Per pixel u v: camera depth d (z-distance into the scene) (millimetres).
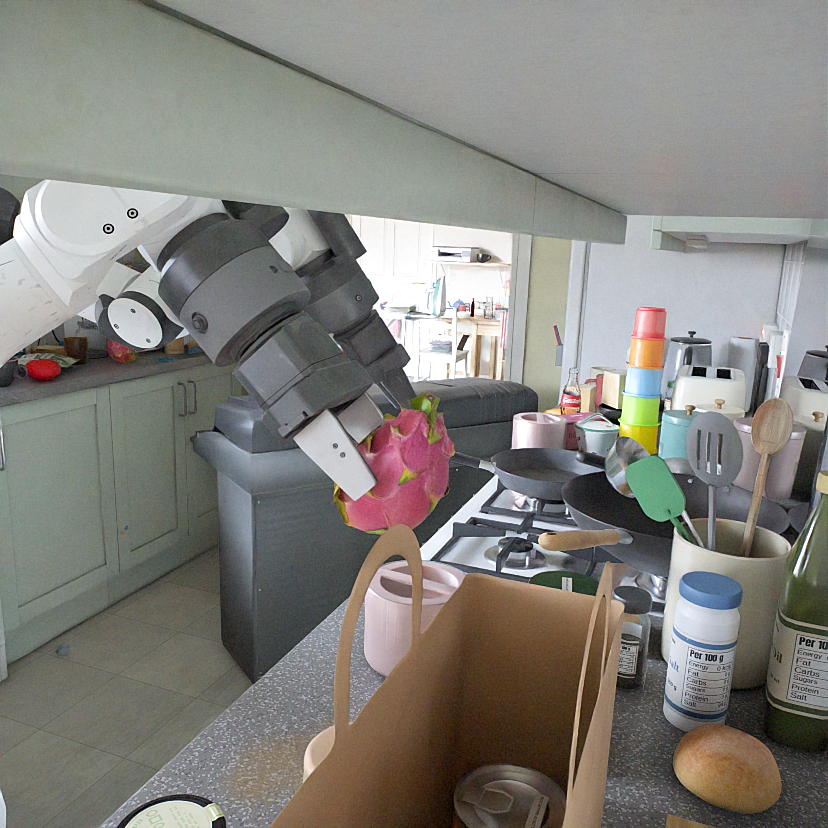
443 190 308
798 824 635
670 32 157
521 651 530
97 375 2552
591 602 504
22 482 2349
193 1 148
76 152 134
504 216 399
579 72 195
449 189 315
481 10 147
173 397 2964
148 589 3007
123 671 2435
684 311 2416
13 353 533
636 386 1763
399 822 448
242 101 177
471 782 515
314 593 2419
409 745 448
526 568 1183
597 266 2488
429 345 7855
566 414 1841
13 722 2162
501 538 1306
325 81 226
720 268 2352
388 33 165
